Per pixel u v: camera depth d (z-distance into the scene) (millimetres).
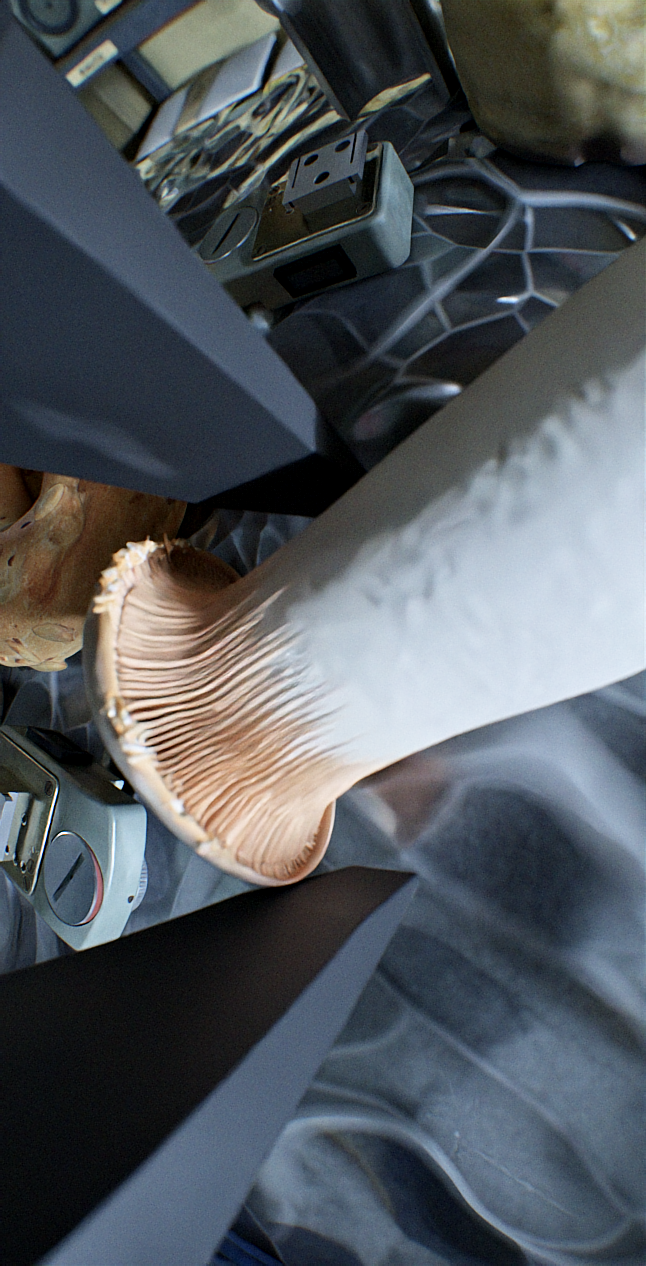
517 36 68
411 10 86
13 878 104
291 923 53
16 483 128
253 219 112
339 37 108
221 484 63
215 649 57
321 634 51
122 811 96
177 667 58
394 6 100
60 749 108
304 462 58
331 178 95
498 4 65
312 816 67
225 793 57
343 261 102
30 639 109
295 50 800
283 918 55
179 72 1054
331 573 52
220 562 83
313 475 62
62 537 100
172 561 75
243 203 117
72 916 93
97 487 97
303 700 53
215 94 907
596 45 63
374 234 96
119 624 59
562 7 59
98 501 98
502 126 90
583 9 59
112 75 1020
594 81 69
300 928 52
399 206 99
